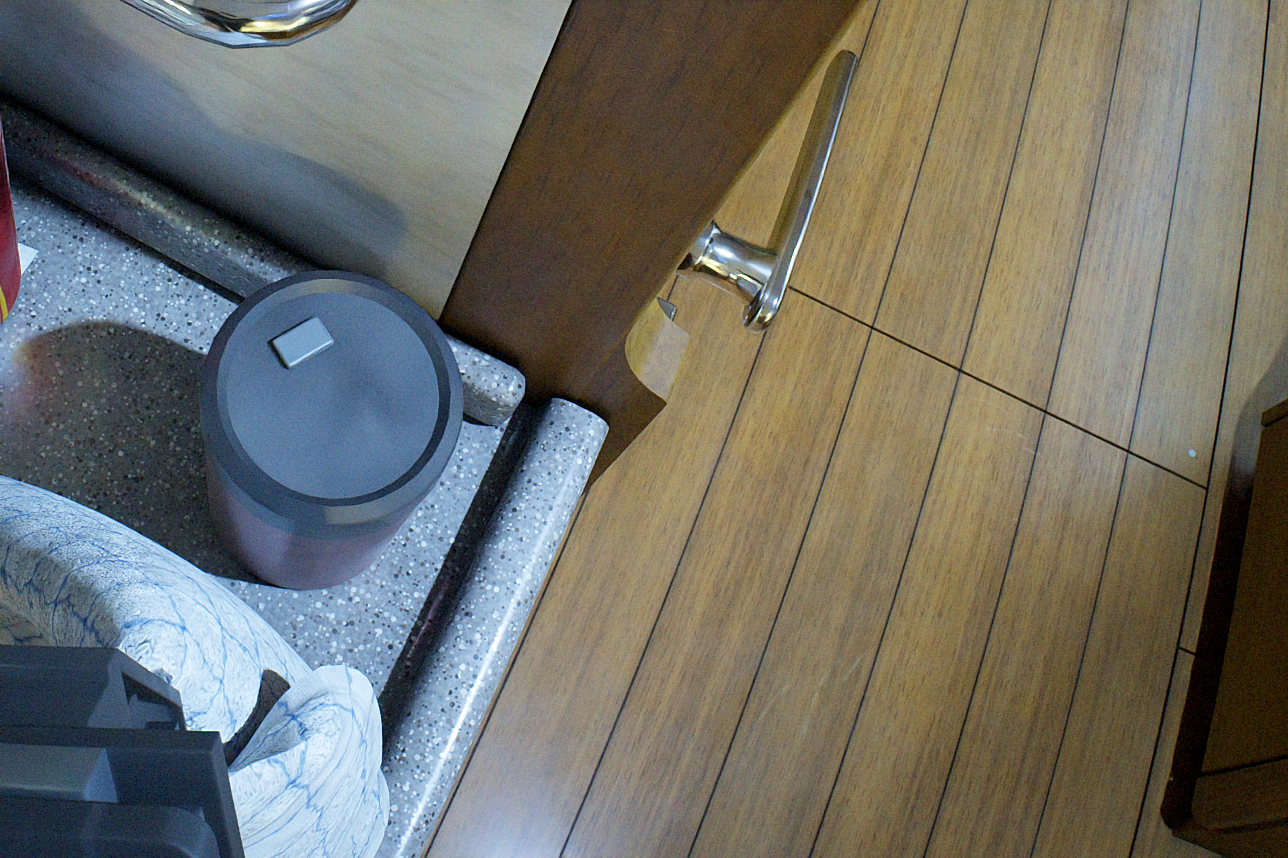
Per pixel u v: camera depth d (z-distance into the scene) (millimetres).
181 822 147
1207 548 1506
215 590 338
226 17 315
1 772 156
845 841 1282
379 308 425
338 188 476
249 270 517
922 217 1693
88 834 144
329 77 425
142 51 466
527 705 1318
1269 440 1488
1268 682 1258
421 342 421
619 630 1372
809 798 1302
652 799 1283
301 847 310
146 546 355
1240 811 1197
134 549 338
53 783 154
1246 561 1412
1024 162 1762
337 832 334
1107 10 1927
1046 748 1357
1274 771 1170
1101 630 1437
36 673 181
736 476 1480
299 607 482
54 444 499
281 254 519
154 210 521
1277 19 1979
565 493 499
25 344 517
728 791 1297
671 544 1429
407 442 404
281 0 318
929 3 1878
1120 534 1502
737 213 1656
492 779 1274
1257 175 1814
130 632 267
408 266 496
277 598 483
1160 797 1338
